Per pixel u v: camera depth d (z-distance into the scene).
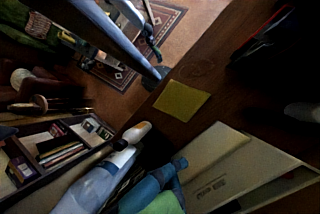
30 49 1.347
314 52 0.113
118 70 1.253
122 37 0.322
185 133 0.259
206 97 0.226
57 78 1.136
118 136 0.330
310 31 0.111
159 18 1.045
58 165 0.678
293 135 0.193
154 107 0.279
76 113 1.521
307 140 0.187
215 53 0.225
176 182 0.095
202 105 0.241
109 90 1.326
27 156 0.624
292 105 0.184
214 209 0.131
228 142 0.185
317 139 0.183
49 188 0.671
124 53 0.371
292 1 0.181
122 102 1.272
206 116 0.240
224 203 0.127
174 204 0.069
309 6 0.107
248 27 0.204
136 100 1.205
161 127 0.279
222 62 0.222
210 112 0.237
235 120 0.222
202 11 0.919
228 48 0.217
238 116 0.220
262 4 0.195
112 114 1.337
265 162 0.125
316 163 0.172
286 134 0.196
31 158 0.625
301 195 0.158
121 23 0.793
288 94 0.191
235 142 0.177
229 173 0.151
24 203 0.570
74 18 0.205
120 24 0.786
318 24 0.108
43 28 0.965
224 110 0.227
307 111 0.160
